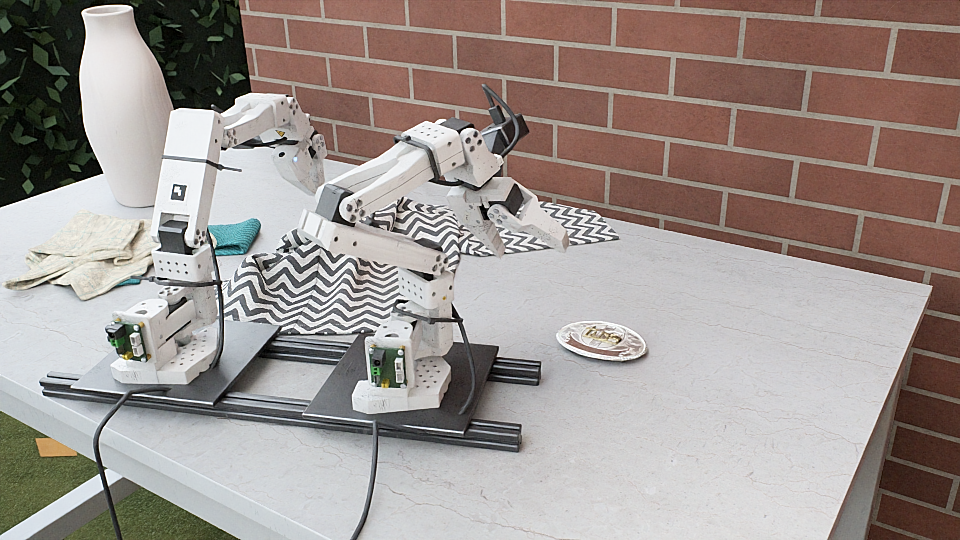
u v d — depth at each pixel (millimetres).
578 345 962
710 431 835
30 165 3237
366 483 777
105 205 1417
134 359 860
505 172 1588
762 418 852
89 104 1317
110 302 1105
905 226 1248
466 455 810
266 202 1414
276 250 1193
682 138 1379
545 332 1013
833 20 1196
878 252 1283
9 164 3169
